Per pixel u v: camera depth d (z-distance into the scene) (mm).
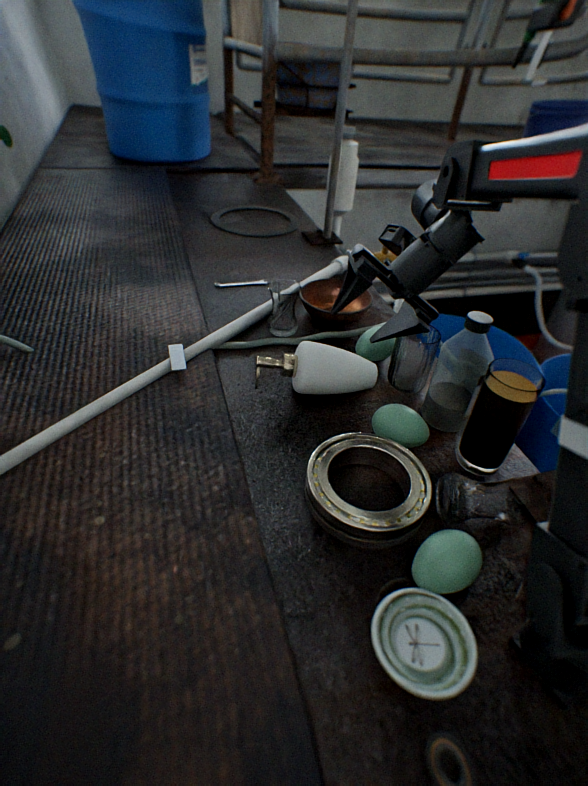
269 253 1149
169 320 826
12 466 538
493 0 2284
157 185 1478
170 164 1703
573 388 353
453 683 392
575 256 325
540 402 1264
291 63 1598
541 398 1260
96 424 605
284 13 2651
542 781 371
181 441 593
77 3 1501
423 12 2217
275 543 506
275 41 1435
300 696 376
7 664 382
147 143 1657
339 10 2108
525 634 422
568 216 330
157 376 690
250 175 1703
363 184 1763
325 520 514
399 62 1572
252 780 335
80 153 1744
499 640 440
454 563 443
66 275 935
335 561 495
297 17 2678
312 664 412
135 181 1497
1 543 462
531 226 2102
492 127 3213
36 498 507
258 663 393
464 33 2318
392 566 495
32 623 405
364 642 430
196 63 1599
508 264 2163
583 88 3462
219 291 968
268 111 1546
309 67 1589
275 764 341
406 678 396
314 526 527
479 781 364
